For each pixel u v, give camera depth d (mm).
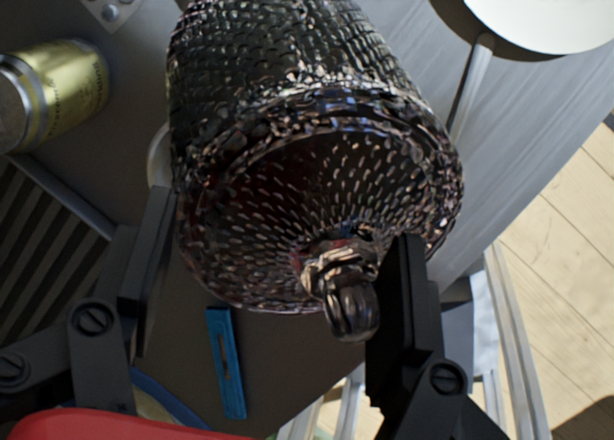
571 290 1183
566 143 335
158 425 107
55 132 376
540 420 616
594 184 1095
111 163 465
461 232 382
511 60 334
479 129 356
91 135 464
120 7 420
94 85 404
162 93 431
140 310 137
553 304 1210
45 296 509
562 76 324
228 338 463
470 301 1041
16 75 342
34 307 542
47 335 132
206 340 488
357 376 1298
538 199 1158
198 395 512
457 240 385
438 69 355
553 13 306
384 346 142
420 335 128
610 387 1203
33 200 478
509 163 355
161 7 410
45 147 483
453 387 121
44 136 362
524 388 693
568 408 1266
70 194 479
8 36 462
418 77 362
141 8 415
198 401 515
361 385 1301
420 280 140
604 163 1072
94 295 142
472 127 358
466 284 1097
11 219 516
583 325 1193
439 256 393
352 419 1180
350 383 1306
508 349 777
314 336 451
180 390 518
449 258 391
